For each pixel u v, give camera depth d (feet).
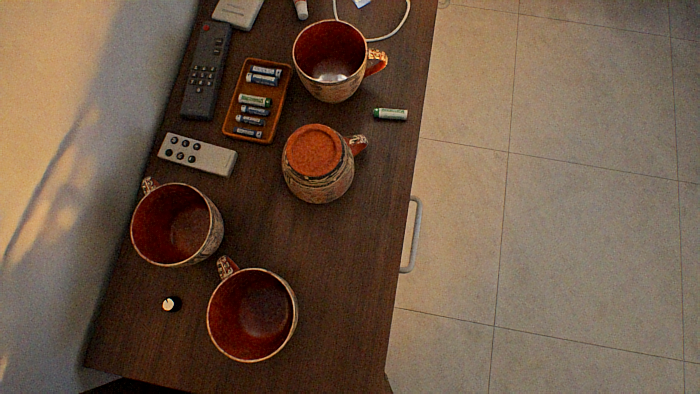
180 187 1.562
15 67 1.145
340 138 1.593
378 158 1.826
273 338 1.571
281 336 1.556
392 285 1.670
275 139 1.865
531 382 3.849
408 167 1.810
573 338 3.947
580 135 4.535
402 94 1.911
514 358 3.913
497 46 4.883
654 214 4.264
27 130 1.224
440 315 4.045
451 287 4.117
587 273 4.116
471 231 4.270
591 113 4.606
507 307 4.047
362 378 1.575
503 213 4.314
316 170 1.555
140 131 1.820
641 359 3.874
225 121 1.840
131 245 1.746
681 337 3.917
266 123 1.878
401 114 1.834
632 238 4.201
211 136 1.878
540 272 4.133
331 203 1.774
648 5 4.995
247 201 1.787
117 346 1.632
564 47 4.856
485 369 3.894
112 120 1.615
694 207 4.272
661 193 4.325
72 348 1.601
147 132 1.877
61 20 1.277
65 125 1.373
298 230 1.745
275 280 1.594
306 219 1.757
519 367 3.890
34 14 1.175
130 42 1.639
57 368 1.531
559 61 4.804
